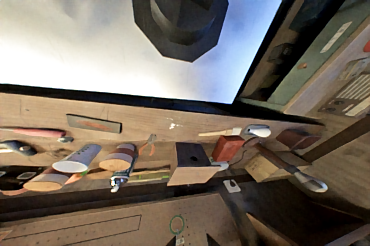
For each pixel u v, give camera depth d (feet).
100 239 1.078
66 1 0.581
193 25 0.574
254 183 2.253
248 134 1.600
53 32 0.647
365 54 1.261
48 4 0.576
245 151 2.051
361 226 1.257
